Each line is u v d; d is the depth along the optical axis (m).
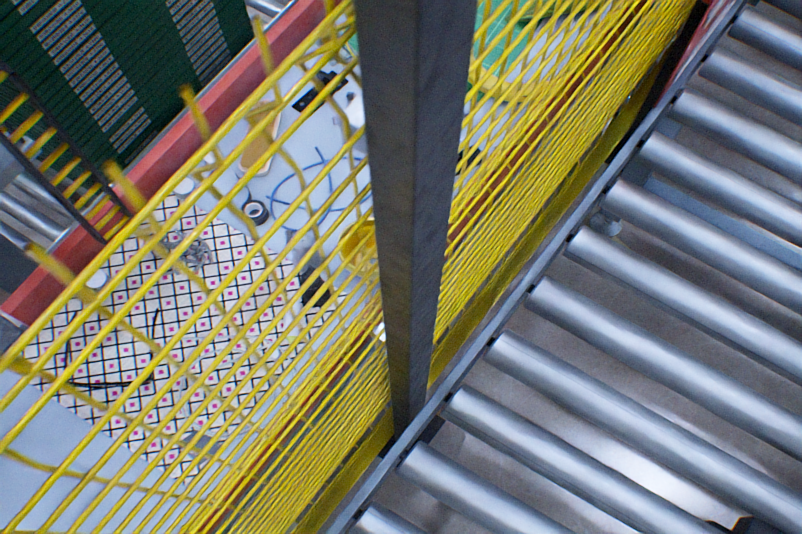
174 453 1.374
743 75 1.856
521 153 1.576
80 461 1.371
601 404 1.602
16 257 1.564
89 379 1.414
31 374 0.430
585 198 1.757
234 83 1.517
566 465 1.563
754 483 1.552
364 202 1.531
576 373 1.628
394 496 2.254
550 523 1.537
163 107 2.165
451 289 1.442
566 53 1.021
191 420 0.670
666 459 1.588
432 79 0.503
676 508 1.550
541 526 1.527
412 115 0.524
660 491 2.262
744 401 1.604
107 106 1.959
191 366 1.419
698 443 1.582
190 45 2.089
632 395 2.351
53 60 1.712
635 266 1.695
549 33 0.911
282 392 0.879
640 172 2.113
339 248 0.721
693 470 1.572
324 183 1.543
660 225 1.739
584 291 2.453
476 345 1.650
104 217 1.335
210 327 1.446
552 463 1.566
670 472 2.280
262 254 0.592
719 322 1.663
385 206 0.697
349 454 2.291
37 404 0.473
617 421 1.597
